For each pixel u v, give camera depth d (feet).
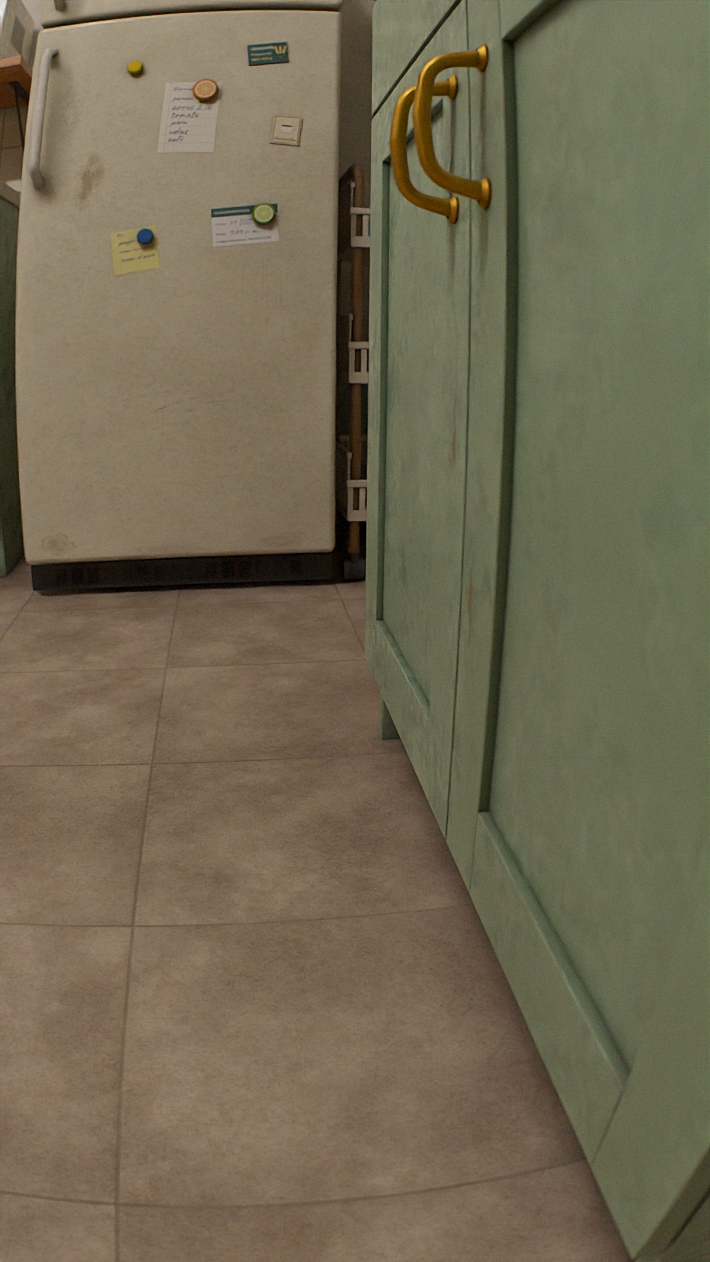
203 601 5.098
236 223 4.488
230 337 4.716
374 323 2.792
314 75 4.219
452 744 2.011
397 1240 1.240
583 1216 1.261
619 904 1.134
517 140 1.347
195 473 4.949
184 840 2.654
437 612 2.103
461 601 1.895
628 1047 1.063
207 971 2.050
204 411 4.837
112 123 4.138
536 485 1.445
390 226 2.556
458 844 1.958
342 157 6.379
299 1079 1.692
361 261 4.871
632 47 0.858
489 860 1.707
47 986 1.923
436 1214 1.305
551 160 1.210
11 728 3.372
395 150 1.633
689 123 0.781
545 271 1.308
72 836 2.630
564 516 1.326
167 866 2.508
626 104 0.919
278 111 4.276
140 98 4.108
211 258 4.539
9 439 5.674
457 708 1.942
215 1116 1.563
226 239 4.512
